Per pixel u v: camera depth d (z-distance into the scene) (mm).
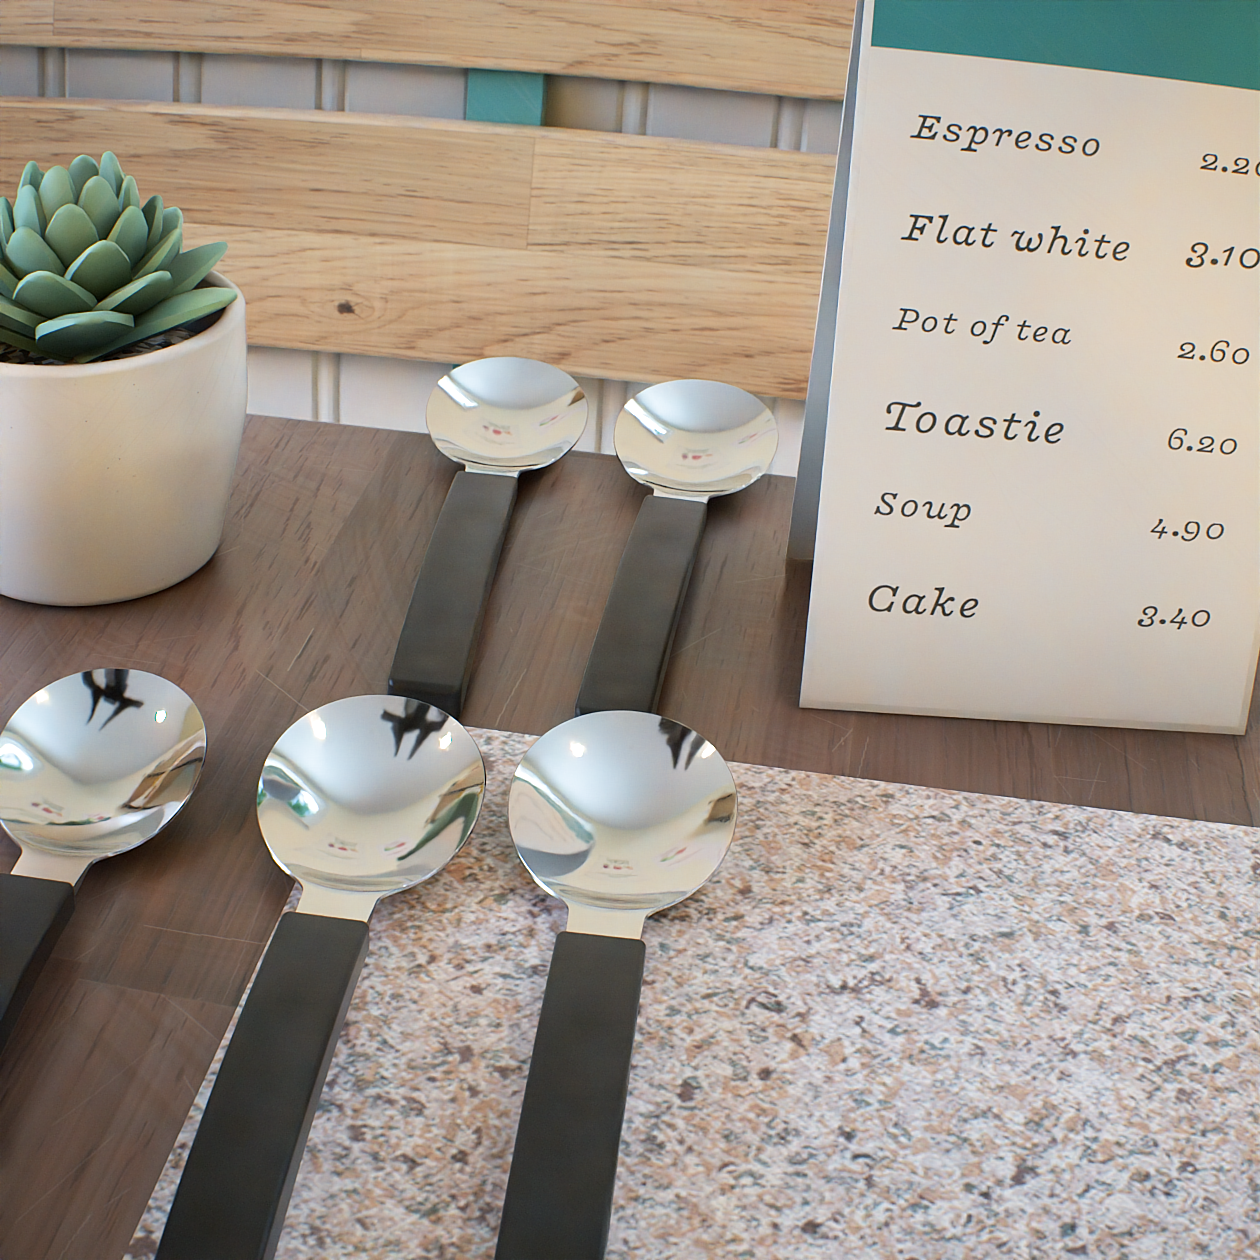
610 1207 308
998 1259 318
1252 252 431
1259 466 446
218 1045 353
